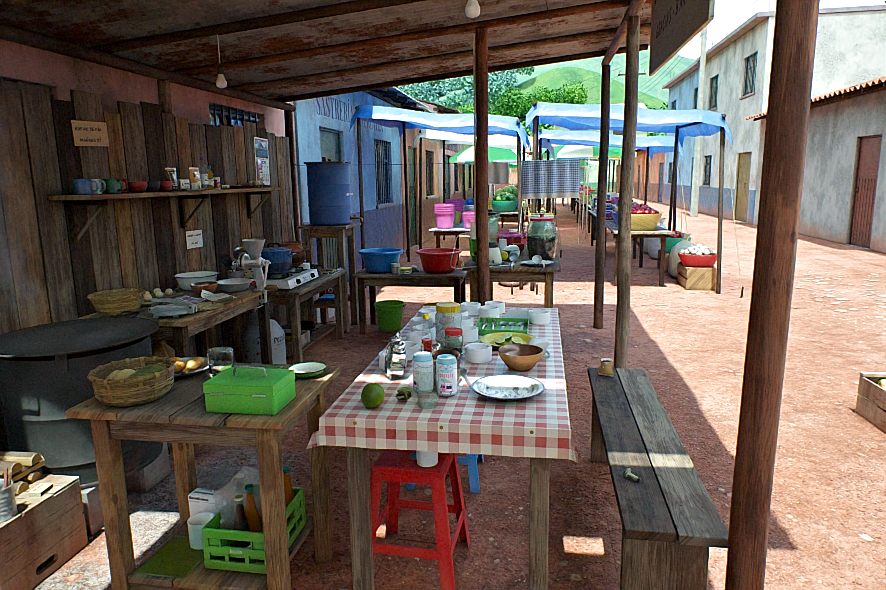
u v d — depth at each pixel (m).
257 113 5.814
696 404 3.794
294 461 3.115
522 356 2.082
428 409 1.797
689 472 2.016
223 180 4.665
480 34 3.842
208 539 1.976
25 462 2.312
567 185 5.548
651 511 1.786
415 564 2.268
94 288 3.337
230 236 4.783
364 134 9.086
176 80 4.057
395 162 11.010
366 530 1.860
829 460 3.032
